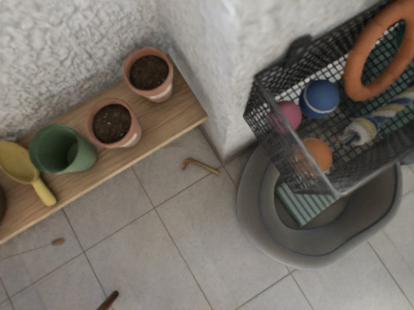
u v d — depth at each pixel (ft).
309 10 0.688
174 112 1.540
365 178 0.806
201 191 2.921
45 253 2.827
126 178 2.957
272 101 0.850
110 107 1.319
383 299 2.706
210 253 2.807
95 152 1.472
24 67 1.136
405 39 1.150
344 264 2.770
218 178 2.943
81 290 2.758
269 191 2.281
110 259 2.808
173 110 1.543
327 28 0.894
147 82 1.339
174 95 1.559
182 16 0.974
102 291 2.754
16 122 1.424
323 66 1.323
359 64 1.042
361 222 2.409
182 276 2.770
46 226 2.876
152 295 2.741
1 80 1.130
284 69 0.980
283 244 2.179
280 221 2.379
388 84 1.250
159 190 2.929
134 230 2.858
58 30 1.069
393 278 2.746
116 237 2.847
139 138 1.490
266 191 2.247
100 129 1.293
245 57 0.733
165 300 2.731
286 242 2.197
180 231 2.850
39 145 1.295
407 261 2.767
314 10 0.705
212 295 2.734
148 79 1.340
